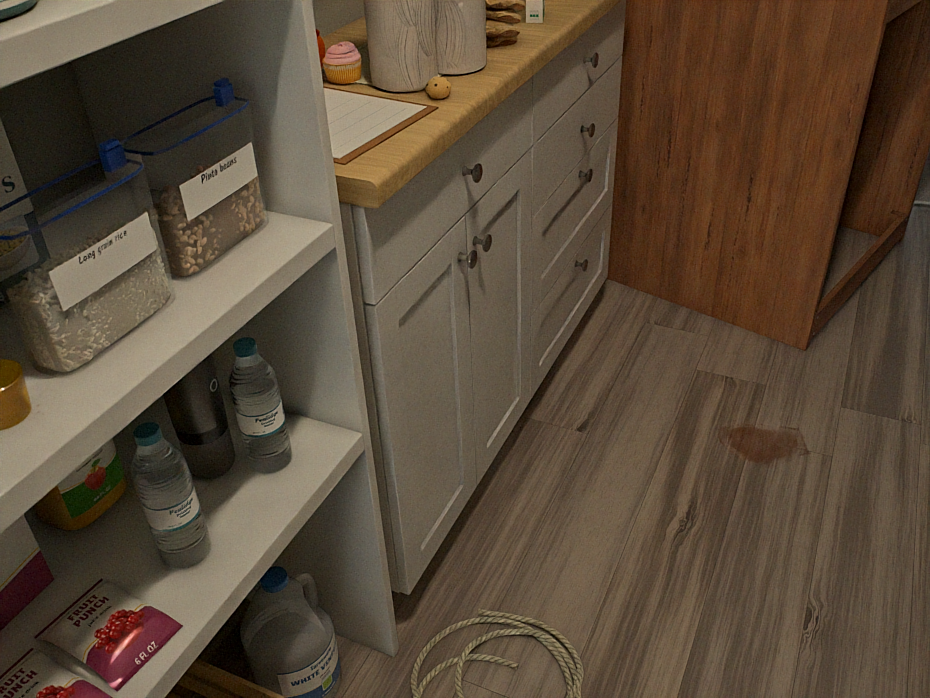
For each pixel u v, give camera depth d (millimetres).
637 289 2554
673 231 2374
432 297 1373
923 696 1466
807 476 1901
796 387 2156
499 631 1590
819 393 2134
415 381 1384
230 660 1571
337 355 1182
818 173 2029
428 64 1314
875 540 1747
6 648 971
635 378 2209
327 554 1469
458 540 1786
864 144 2661
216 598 1018
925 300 2455
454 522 1827
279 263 977
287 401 1285
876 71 2541
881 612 1606
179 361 849
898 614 1601
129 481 1186
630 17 2158
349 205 1106
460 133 1260
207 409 1112
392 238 1189
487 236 1443
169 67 1028
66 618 976
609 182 2210
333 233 1059
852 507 1822
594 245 2211
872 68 1847
